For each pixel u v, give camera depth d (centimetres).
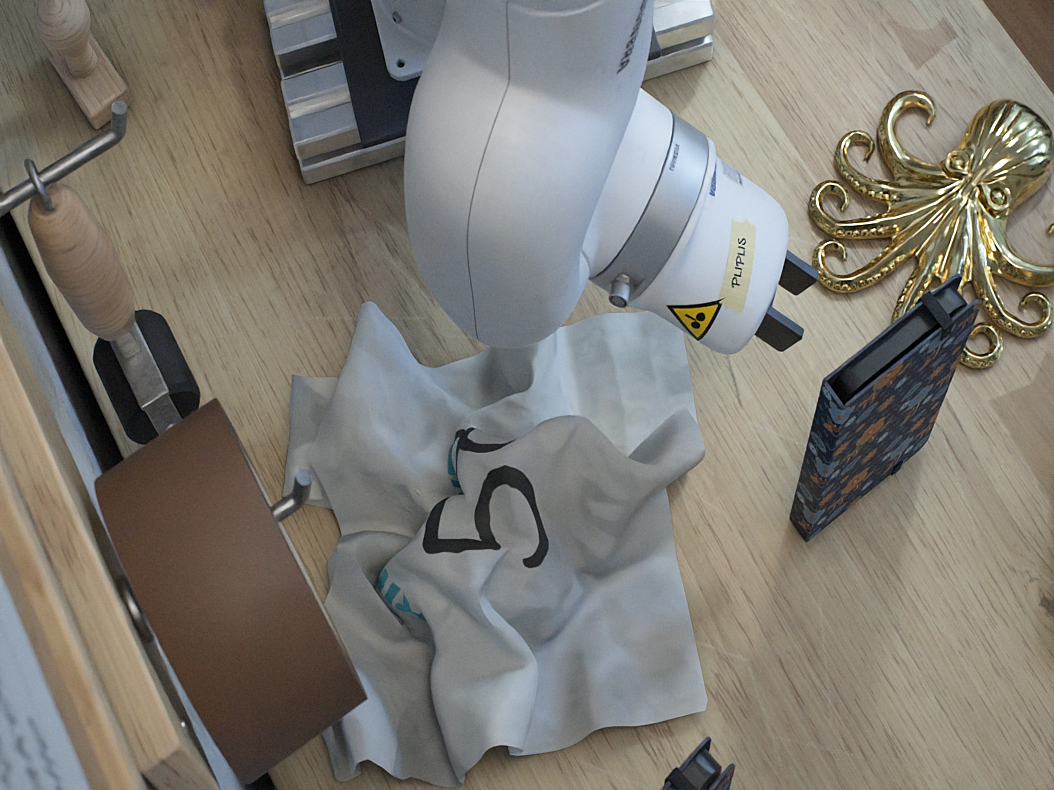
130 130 99.4
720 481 89.8
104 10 102.5
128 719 52.0
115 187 98.1
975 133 93.7
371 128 93.1
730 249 75.7
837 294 93.2
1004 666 85.4
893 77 97.8
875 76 97.9
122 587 55.6
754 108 97.6
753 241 76.3
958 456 89.5
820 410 76.4
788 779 84.1
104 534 59.4
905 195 94.0
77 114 100.0
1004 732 84.3
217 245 96.4
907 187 94.0
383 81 94.1
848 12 99.5
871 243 94.2
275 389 93.1
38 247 64.7
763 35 99.3
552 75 60.6
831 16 99.5
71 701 39.6
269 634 54.9
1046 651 85.6
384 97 93.8
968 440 89.8
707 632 86.9
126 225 97.2
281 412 92.6
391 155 97.2
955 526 88.2
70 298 67.2
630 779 84.5
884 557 87.8
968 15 99.0
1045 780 83.4
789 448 90.2
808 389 91.3
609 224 73.6
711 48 97.7
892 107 96.1
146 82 100.5
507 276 66.1
